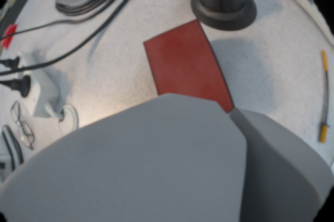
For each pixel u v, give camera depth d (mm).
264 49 154
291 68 142
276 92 149
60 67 254
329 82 116
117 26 217
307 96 133
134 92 202
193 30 129
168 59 135
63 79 248
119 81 210
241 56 163
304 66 134
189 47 130
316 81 127
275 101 149
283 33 144
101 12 231
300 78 137
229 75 167
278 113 147
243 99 161
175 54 133
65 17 267
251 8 145
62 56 208
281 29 144
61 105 246
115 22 219
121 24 215
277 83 148
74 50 215
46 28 292
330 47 107
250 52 159
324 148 117
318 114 126
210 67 124
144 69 199
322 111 123
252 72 159
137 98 200
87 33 237
